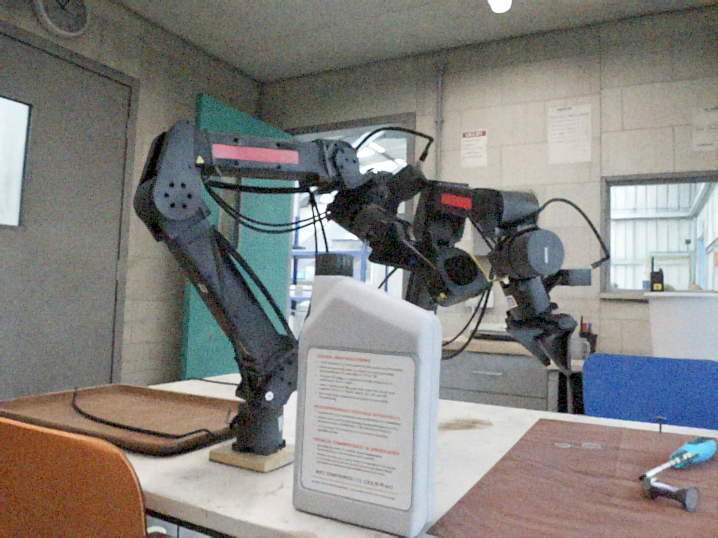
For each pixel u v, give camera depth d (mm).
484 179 2948
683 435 915
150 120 2892
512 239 761
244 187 762
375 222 765
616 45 2676
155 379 2932
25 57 2285
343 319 533
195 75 3180
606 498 603
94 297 2604
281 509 548
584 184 2705
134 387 1094
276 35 3013
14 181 3667
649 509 571
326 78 3477
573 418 1044
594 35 2728
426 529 512
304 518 528
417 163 761
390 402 505
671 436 907
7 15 2205
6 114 3785
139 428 809
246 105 3594
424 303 1079
